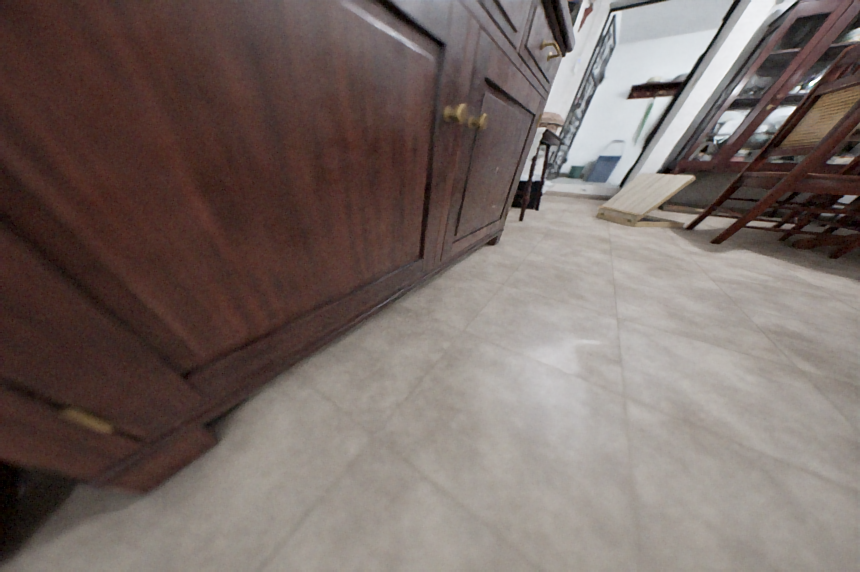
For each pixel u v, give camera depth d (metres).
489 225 0.901
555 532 0.253
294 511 0.260
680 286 0.801
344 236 0.335
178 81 0.156
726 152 1.885
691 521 0.265
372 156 0.312
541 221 1.632
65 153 0.135
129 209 0.164
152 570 0.220
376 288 0.460
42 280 0.147
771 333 0.583
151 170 0.164
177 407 0.250
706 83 1.719
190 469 0.290
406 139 0.348
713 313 0.656
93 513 0.252
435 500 0.273
